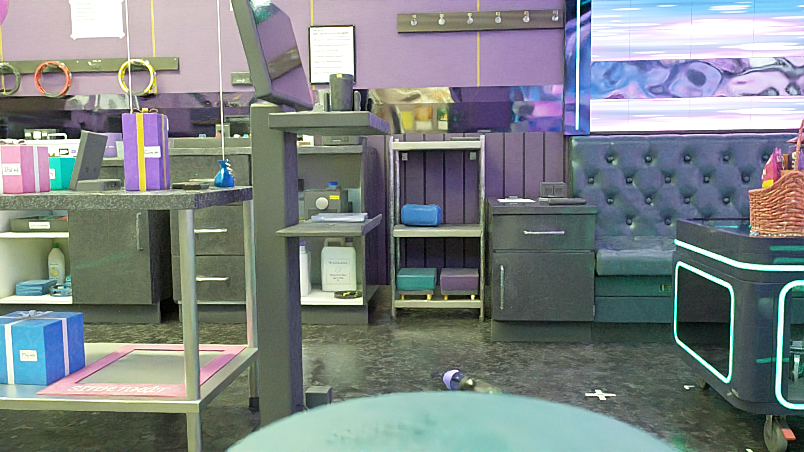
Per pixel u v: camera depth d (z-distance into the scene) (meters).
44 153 1.950
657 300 3.012
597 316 3.041
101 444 2.013
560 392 2.423
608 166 3.612
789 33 3.625
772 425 1.882
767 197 2.003
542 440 0.313
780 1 3.614
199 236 3.460
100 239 3.487
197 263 3.474
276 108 1.901
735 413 2.202
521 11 3.709
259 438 0.334
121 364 2.127
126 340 3.222
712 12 3.648
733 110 3.684
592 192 3.614
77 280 3.518
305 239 3.936
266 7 1.892
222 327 3.460
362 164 3.376
